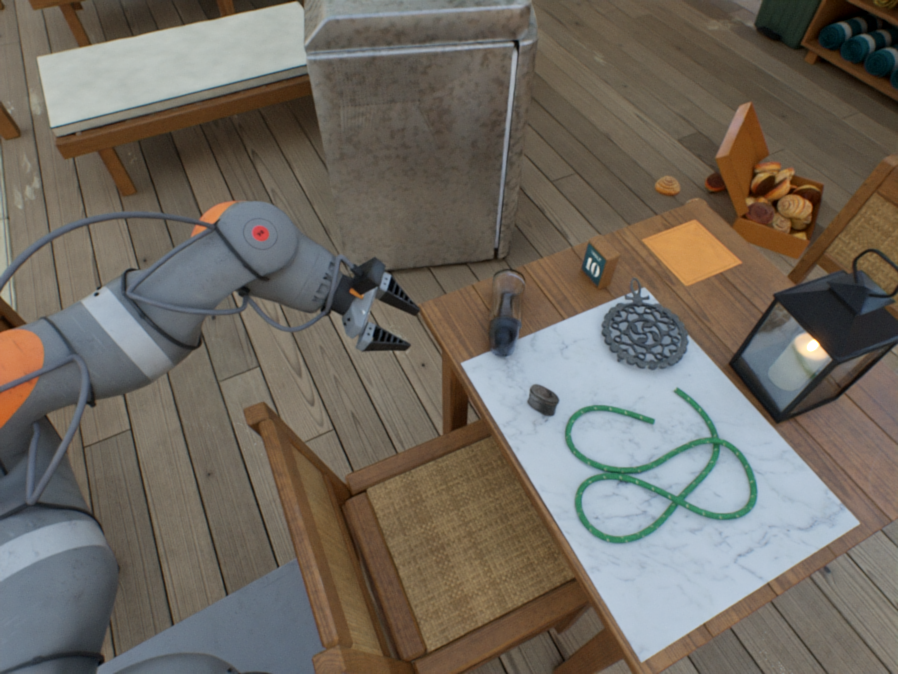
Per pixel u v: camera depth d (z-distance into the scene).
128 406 1.883
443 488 1.267
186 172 2.594
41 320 0.693
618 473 0.962
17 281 2.197
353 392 1.925
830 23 3.142
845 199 2.540
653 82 3.086
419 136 1.756
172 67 2.406
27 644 0.527
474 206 2.014
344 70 1.557
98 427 1.837
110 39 3.283
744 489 0.957
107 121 2.243
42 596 0.549
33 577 0.554
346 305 0.863
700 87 3.063
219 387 1.945
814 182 2.460
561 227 2.411
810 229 2.330
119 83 2.330
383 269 0.842
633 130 2.827
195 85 2.331
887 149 2.766
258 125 2.811
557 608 1.123
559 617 1.118
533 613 1.117
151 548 1.617
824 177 2.628
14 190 2.506
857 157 2.720
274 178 2.575
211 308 0.744
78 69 2.388
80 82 2.330
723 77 3.125
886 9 2.801
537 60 3.205
